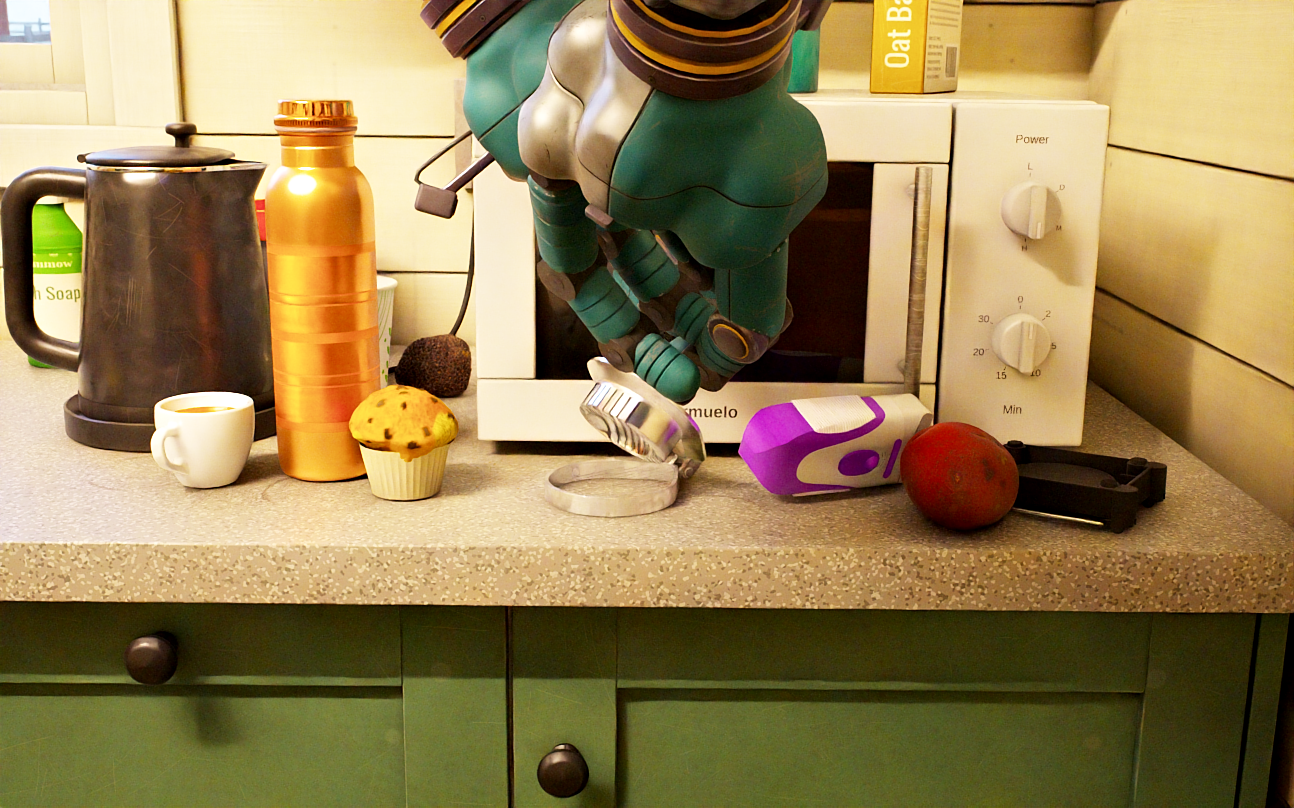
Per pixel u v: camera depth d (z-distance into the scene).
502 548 0.880
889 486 1.014
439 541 0.887
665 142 0.630
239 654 0.939
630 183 0.639
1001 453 0.905
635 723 0.961
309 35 1.429
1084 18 1.431
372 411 0.945
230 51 1.432
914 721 0.963
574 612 0.933
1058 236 1.032
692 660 0.942
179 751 0.963
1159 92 1.246
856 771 0.971
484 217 1.025
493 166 1.017
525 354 1.050
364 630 0.935
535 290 1.040
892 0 1.155
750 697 0.957
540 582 0.886
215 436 0.966
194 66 1.436
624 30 0.604
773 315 0.744
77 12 1.455
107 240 1.064
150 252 1.059
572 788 0.929
